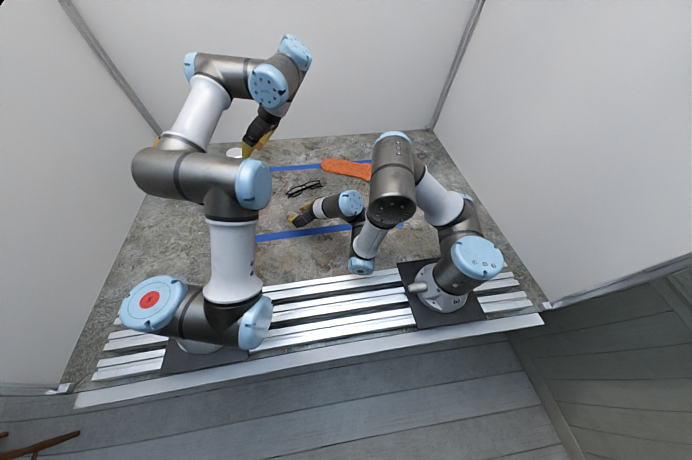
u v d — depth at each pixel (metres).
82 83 0.627
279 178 0.877
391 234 0.739
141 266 0.654
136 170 0.298
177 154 0.303
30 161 0.490
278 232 0.732
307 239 0.719
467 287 0.449
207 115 0.356
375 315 0.552
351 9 0.698
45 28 0.539
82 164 0.603
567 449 1.098
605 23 0.445
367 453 1.082
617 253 0.472
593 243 0.511
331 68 0.820
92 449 1.065
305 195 0.829
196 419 1.135
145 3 0.621
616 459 0.901
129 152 0.761
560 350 1.081
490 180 0.775
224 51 0.734
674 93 0.370
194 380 0.506
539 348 1.188
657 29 0.376
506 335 1.391
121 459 1.049
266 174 0.330
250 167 0.293
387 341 0.559
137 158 0.298
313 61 0.794
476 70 0.784
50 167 0.528
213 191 0.295
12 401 1.149
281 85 0.358
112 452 1.062
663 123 0.388
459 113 0.892
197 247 0.693
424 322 0.541
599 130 0.476
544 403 1.194
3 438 1.059
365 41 0.770
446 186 0.875
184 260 0.667
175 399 1.177
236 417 1.142
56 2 0.568
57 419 1.120
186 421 1.130
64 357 0.512
